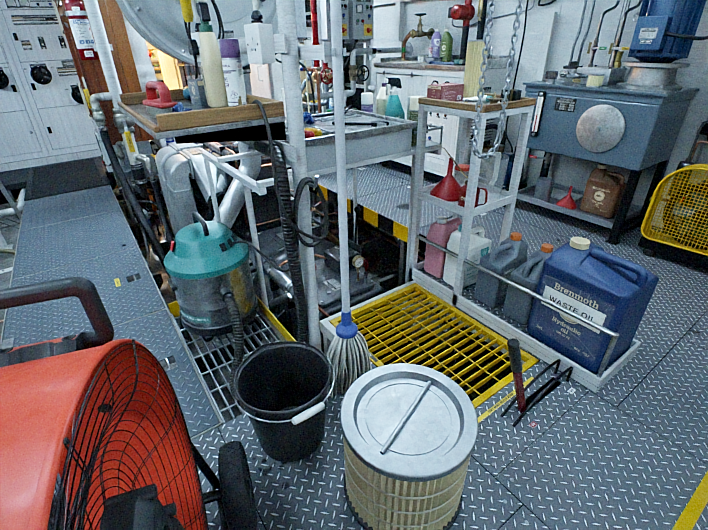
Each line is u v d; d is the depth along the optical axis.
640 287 1.177
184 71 4.823
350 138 1.408
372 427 0.856
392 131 1.507
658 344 1.446
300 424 0.978
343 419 0.857
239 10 1.550
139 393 0.685
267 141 1.048
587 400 1.230
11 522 0.250
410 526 0.838
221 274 1.369
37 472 0.276
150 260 3.050
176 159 2.315
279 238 2.392
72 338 0.511
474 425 0.835
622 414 1.179
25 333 1.581
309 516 0.943
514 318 1.536
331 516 0.942
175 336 1.552
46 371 0.385
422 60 3.232
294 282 1.149
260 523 0.931
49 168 3.840
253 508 0.915
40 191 3.189
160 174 2.577
